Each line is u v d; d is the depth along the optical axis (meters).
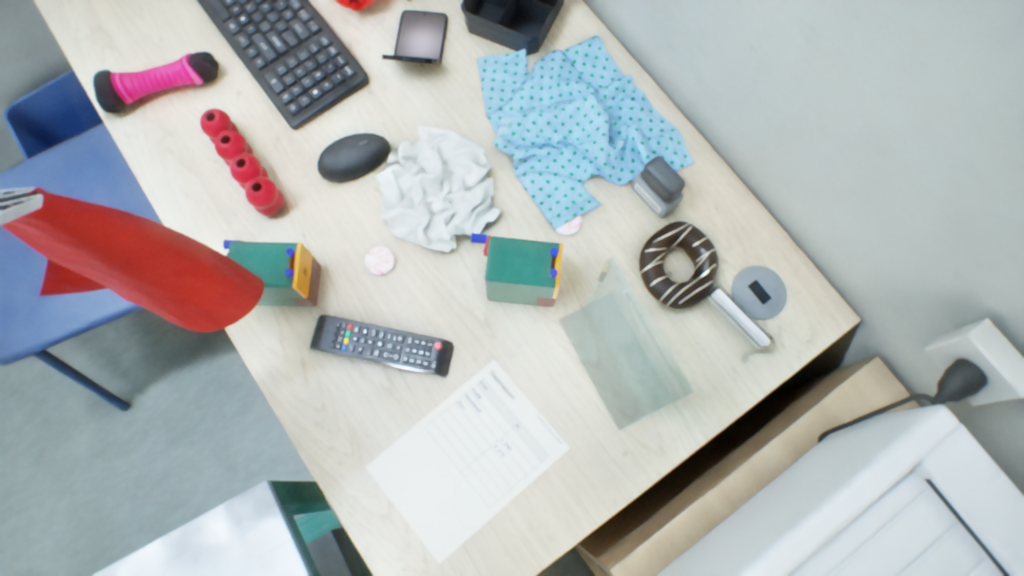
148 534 1.498
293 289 0.819
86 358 1.611
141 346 1.621
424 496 0.833
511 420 0.860
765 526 0.705
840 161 0.767
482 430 0.856
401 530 0.822
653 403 0.869
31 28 1.399
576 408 0.866
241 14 1.009
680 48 0.907
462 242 0.929
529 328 0.896
